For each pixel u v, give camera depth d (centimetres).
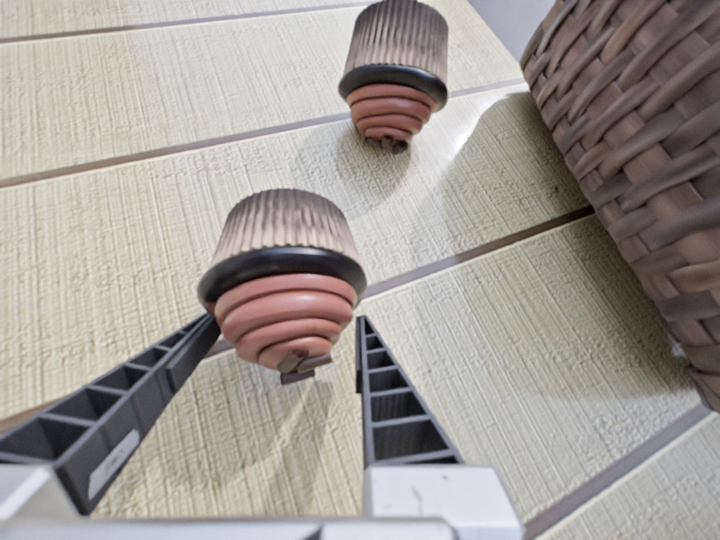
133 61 18.7
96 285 13.4
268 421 12.2
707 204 10.3
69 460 5.6
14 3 19.4
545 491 12.4
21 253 13.5
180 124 17.3
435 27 13.6
